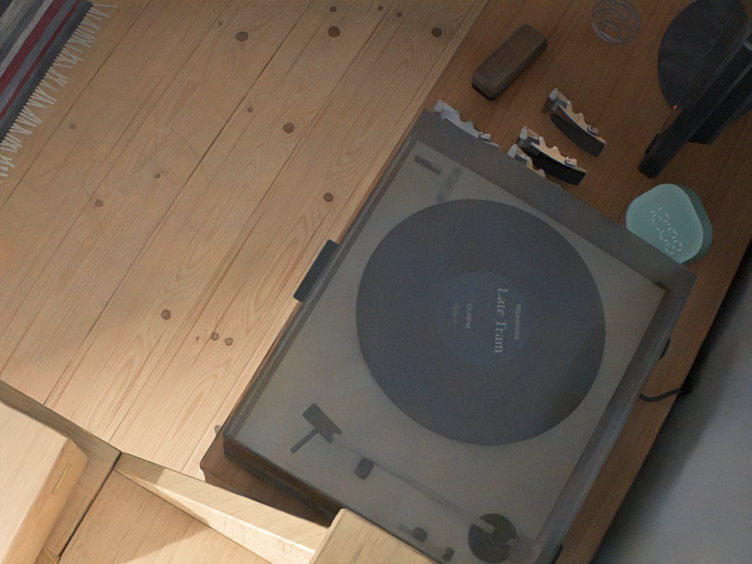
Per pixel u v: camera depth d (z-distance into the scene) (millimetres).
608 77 1173
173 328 1720
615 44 1176
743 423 953
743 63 824
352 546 626
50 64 1745
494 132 1167
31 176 1735
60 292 1723
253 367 1717
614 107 1171
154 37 1752
